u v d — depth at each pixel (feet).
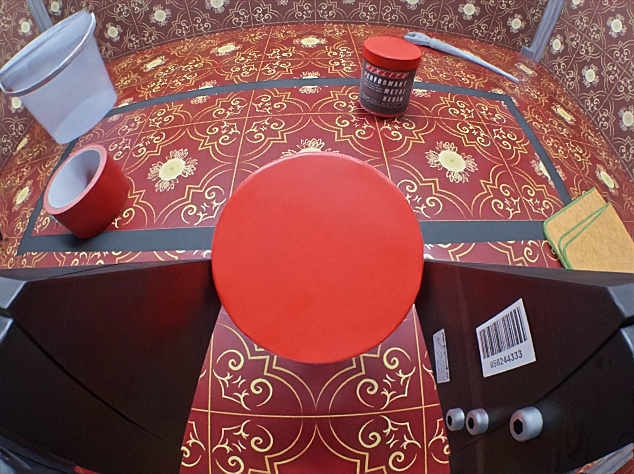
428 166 1.062
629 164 1.089
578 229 0.896
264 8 1.672
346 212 0.313
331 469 0.583
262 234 0.314
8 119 1.164
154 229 0.931
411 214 0.312
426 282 0.307
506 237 0.906
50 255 0.877
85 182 1.008
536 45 1.663
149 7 1.472
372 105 1.163
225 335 0.761
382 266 0.308
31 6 0.938
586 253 0.834
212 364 0.719
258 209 0.316
